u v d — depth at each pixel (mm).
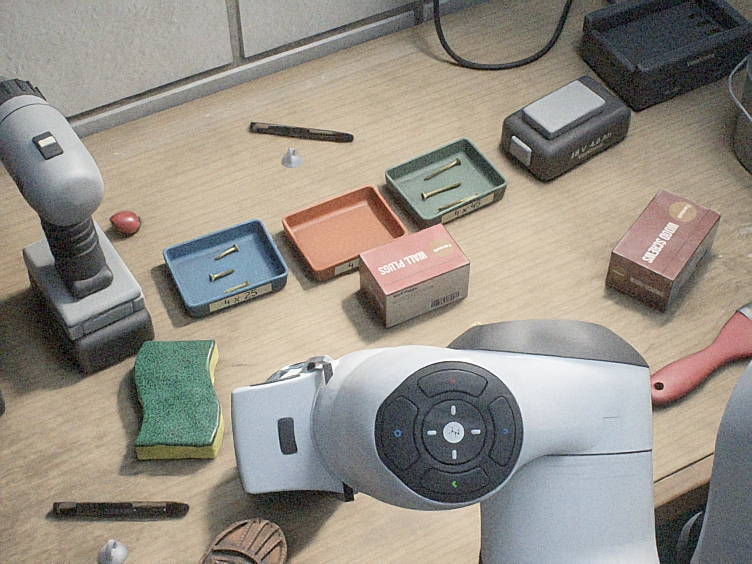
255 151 1264
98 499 1000
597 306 1125
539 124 1207
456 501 592
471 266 1159
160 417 1020
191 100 1326
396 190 1200
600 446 639
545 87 1324
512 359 636
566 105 1222
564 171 1240
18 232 1194
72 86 1238
